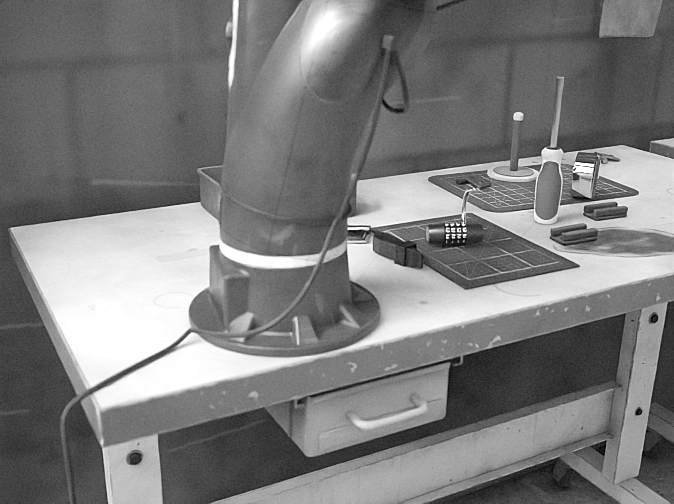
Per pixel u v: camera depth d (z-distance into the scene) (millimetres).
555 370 1883
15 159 1181
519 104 1585
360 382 877
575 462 1812
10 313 1249
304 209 802
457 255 1083
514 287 994
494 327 924
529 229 1196
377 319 889
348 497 1405
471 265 1050
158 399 750
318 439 869
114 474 1131
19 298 1248
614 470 1690
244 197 807
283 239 813
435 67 1468
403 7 750
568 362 1896
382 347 856
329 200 813
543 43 1566
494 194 1352
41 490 1368
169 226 1189
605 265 1066
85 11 1162
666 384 2104
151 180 1287
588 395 1593
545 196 1198
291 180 784
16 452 1325
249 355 824
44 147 1195
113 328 877
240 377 785
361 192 1362
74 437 1365
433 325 893
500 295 971
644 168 1530
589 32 1611
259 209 802
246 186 802
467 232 1098
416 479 1469
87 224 1193
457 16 1456
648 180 1453
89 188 1245
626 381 1621
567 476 1874
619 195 1356
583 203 1319
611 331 1933
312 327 837
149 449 1145
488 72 1527
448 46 1467
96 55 1188
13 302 1246
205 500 1533
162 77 1243
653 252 1112
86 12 1163
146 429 754
